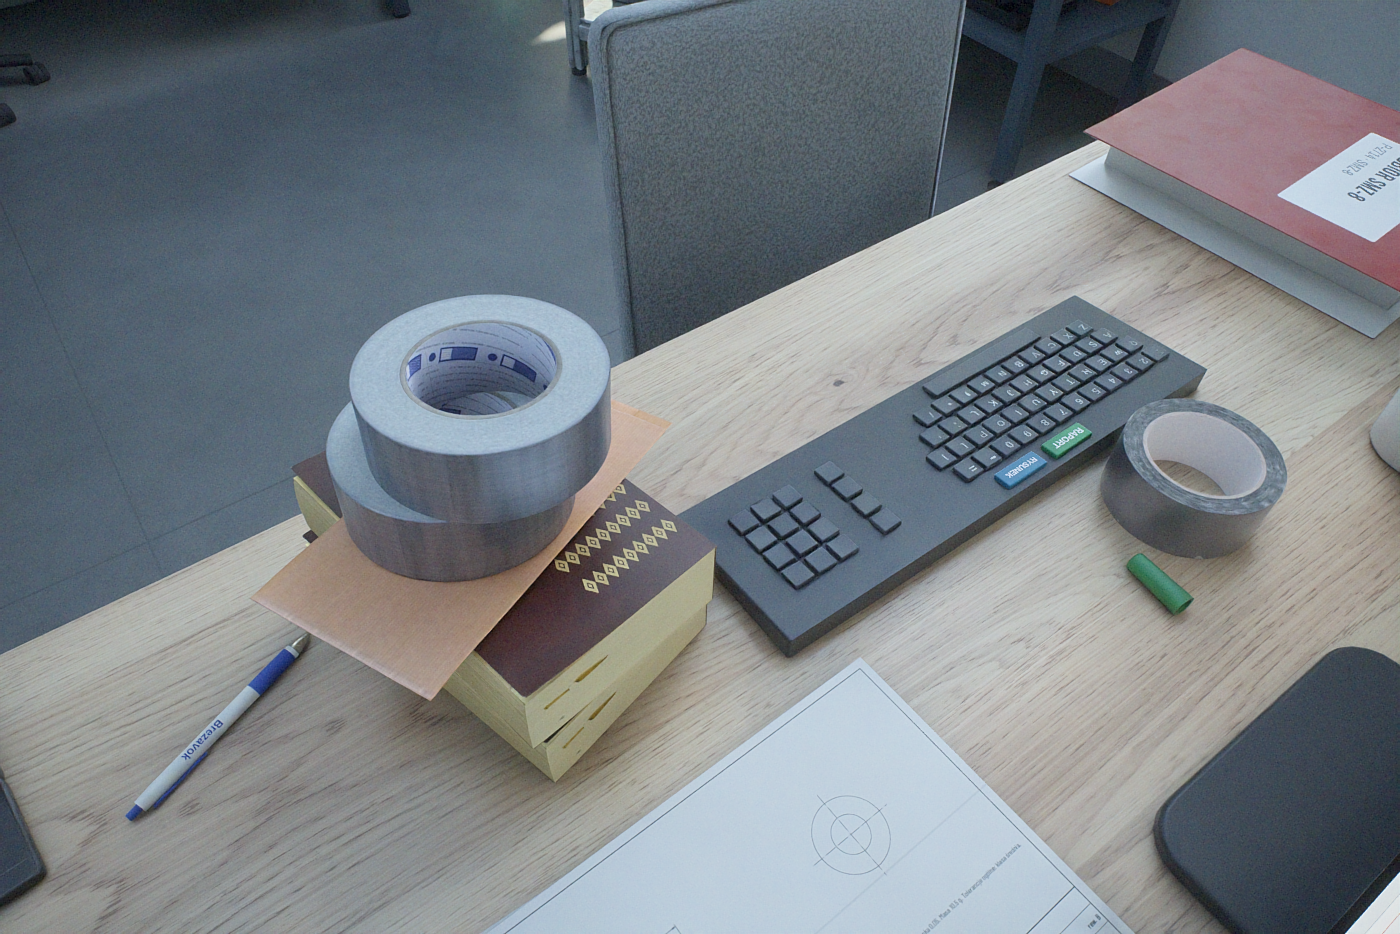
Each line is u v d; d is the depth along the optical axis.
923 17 1.006
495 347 0.538
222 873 0.528
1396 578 0.663
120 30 2.756
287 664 0.605
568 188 2.262
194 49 2.687
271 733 0.581
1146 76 2.327
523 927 0.504
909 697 0.601
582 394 0.488
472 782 0.563
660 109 0.926
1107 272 0.881
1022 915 0.510
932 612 0.641
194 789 0.558
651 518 0.562
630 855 0.528
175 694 0.597
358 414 0.471
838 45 0.974
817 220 1.109
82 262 2.063
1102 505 0.702
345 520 0.528
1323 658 0.607
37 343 1.896
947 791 0.553
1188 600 0.631
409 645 0.489
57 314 1.952
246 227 2.150
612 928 0.504
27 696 0.595
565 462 0.482
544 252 2.101
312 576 0.517
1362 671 0.600
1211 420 0.692
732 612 0.640
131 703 0.593
